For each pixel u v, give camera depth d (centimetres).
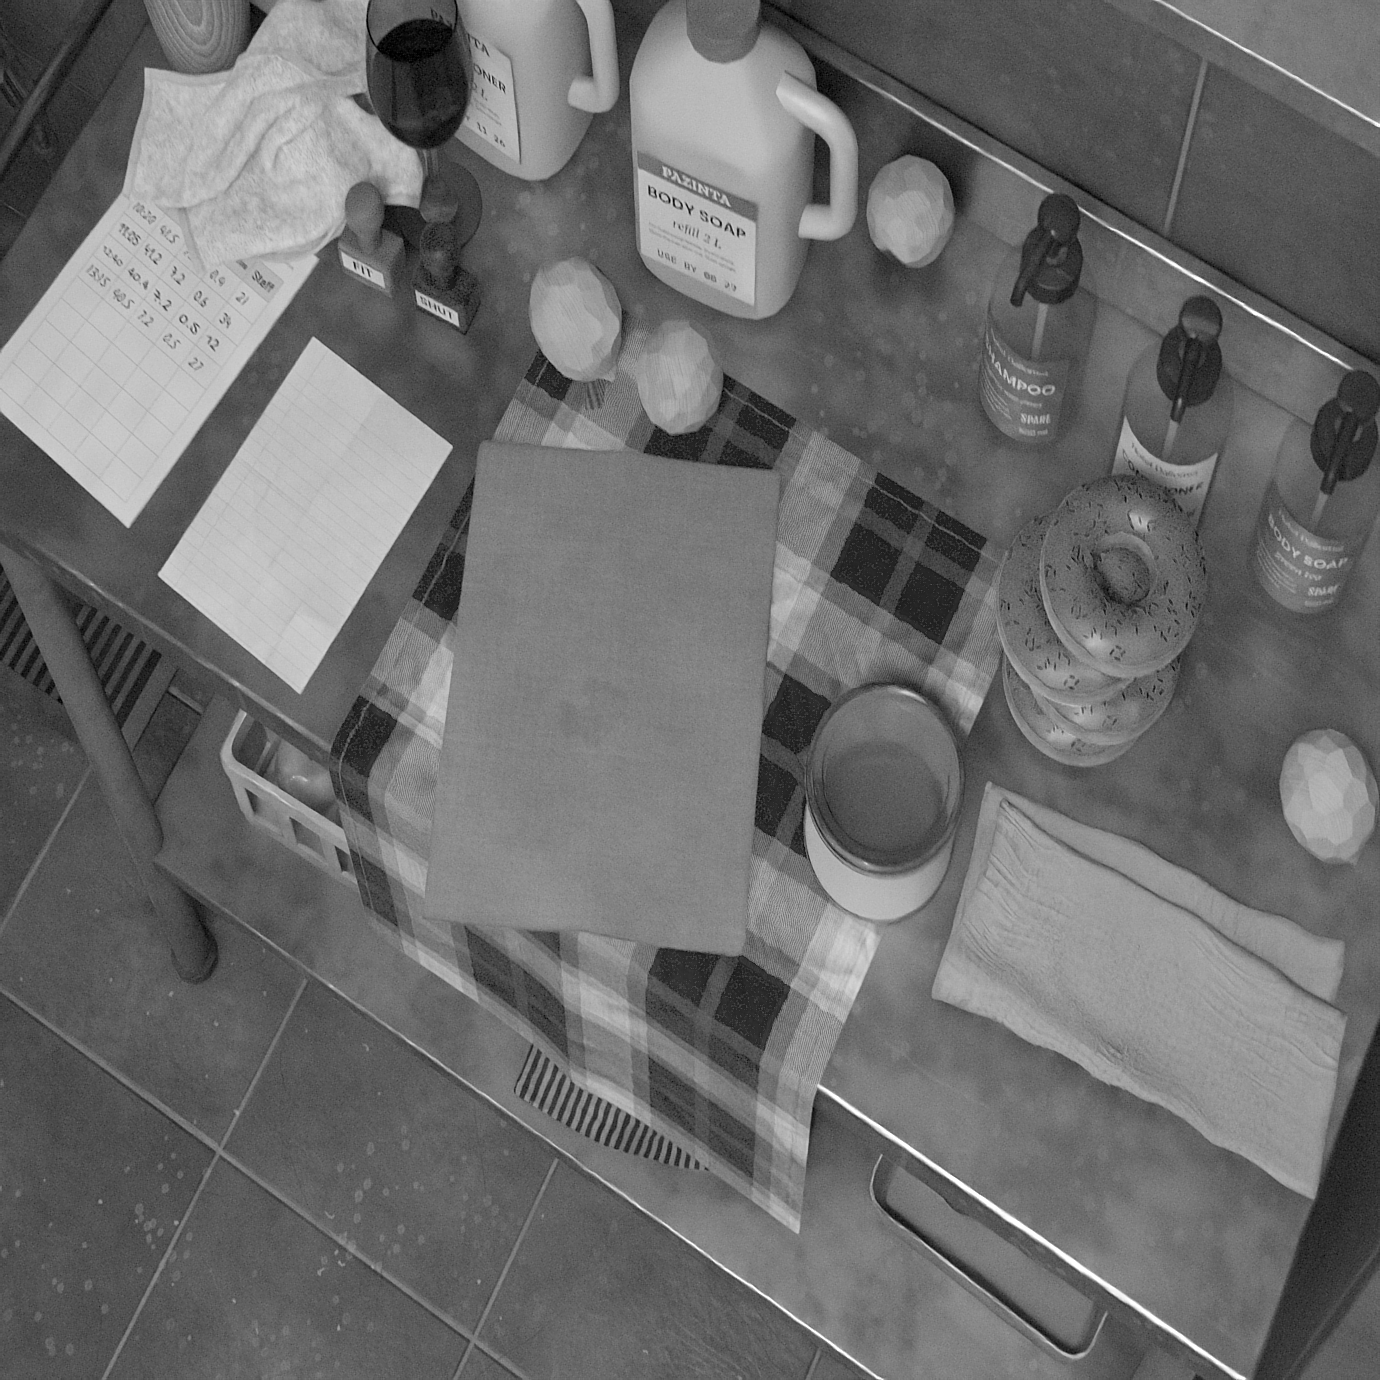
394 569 171.0
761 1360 238.4
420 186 177.9
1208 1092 157.1
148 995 251.0
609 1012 169.6
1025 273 157.1
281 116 175.8
